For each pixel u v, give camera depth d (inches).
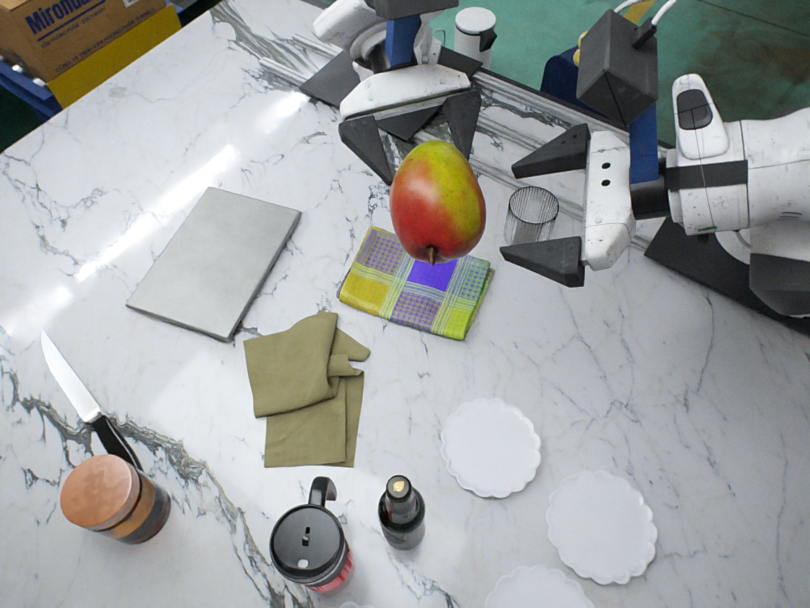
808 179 16.69
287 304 39.70
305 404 35.03
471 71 50.57
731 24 111.29
